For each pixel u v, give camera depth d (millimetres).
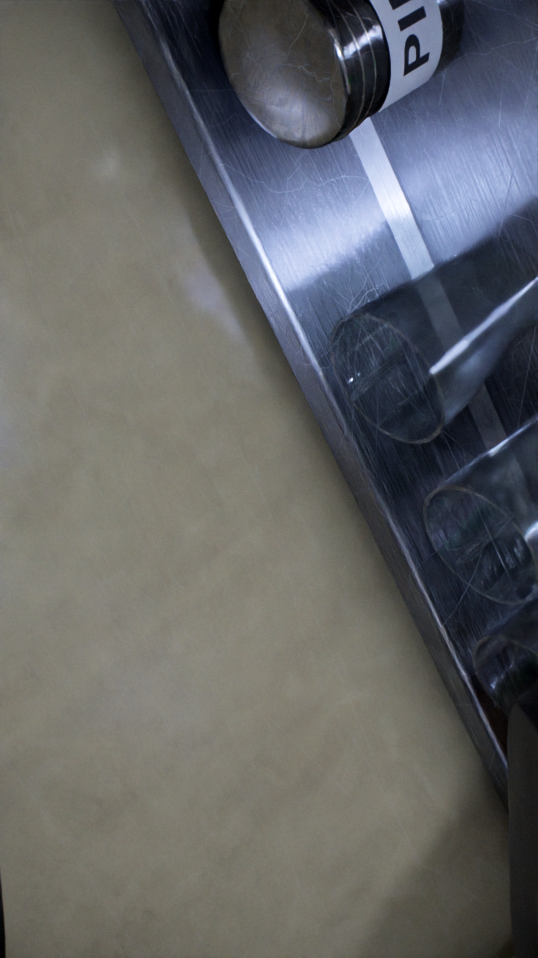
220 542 561
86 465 520
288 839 591
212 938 567
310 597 593
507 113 497
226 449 561
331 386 559
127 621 535
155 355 538
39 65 501
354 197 562
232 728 569
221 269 556
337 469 600
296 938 596
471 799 662
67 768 520
